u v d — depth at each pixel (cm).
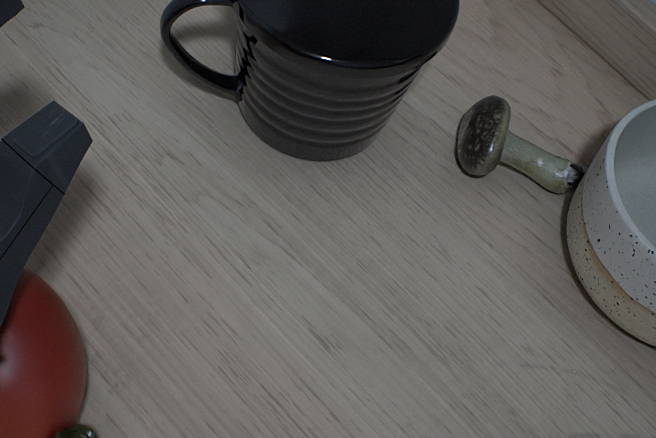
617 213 54.5
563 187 61.0
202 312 55.3
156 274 55.9
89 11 63.2
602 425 55.7
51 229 56.2
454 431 54.3
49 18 62.5
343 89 55.1
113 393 52.6
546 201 61.7
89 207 57.1
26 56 61.0
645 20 63.9
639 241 53.8
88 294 54.8
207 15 64.3
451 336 56.8
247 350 54.7
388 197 60.2
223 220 58.0
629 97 66.4
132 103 60.6
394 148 61.8
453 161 62.0
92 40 62.2
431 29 54.8
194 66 58.5
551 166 60.9
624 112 65.7
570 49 67.4
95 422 51.7
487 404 55.3
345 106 56.2
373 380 55.0
